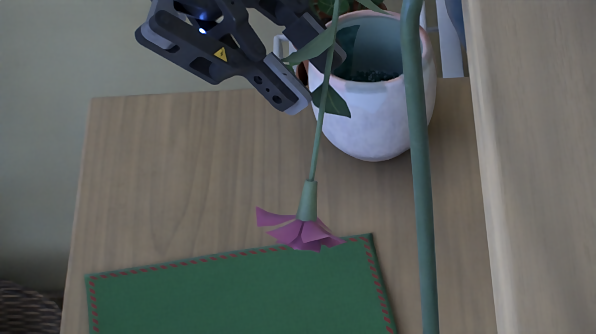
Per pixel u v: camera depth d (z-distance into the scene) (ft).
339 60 3.354
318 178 4.008
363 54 4.086
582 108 1.081
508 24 1.143
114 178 4.038
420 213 1.334
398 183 3.984
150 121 4.174
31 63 6.304
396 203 3.938
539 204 1.022
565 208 1.019
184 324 3.694
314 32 3.337
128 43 6.252
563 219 1.013
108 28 6.198
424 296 1.397
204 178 4.024
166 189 4.004
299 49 3.387
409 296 3.735
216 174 4.032
